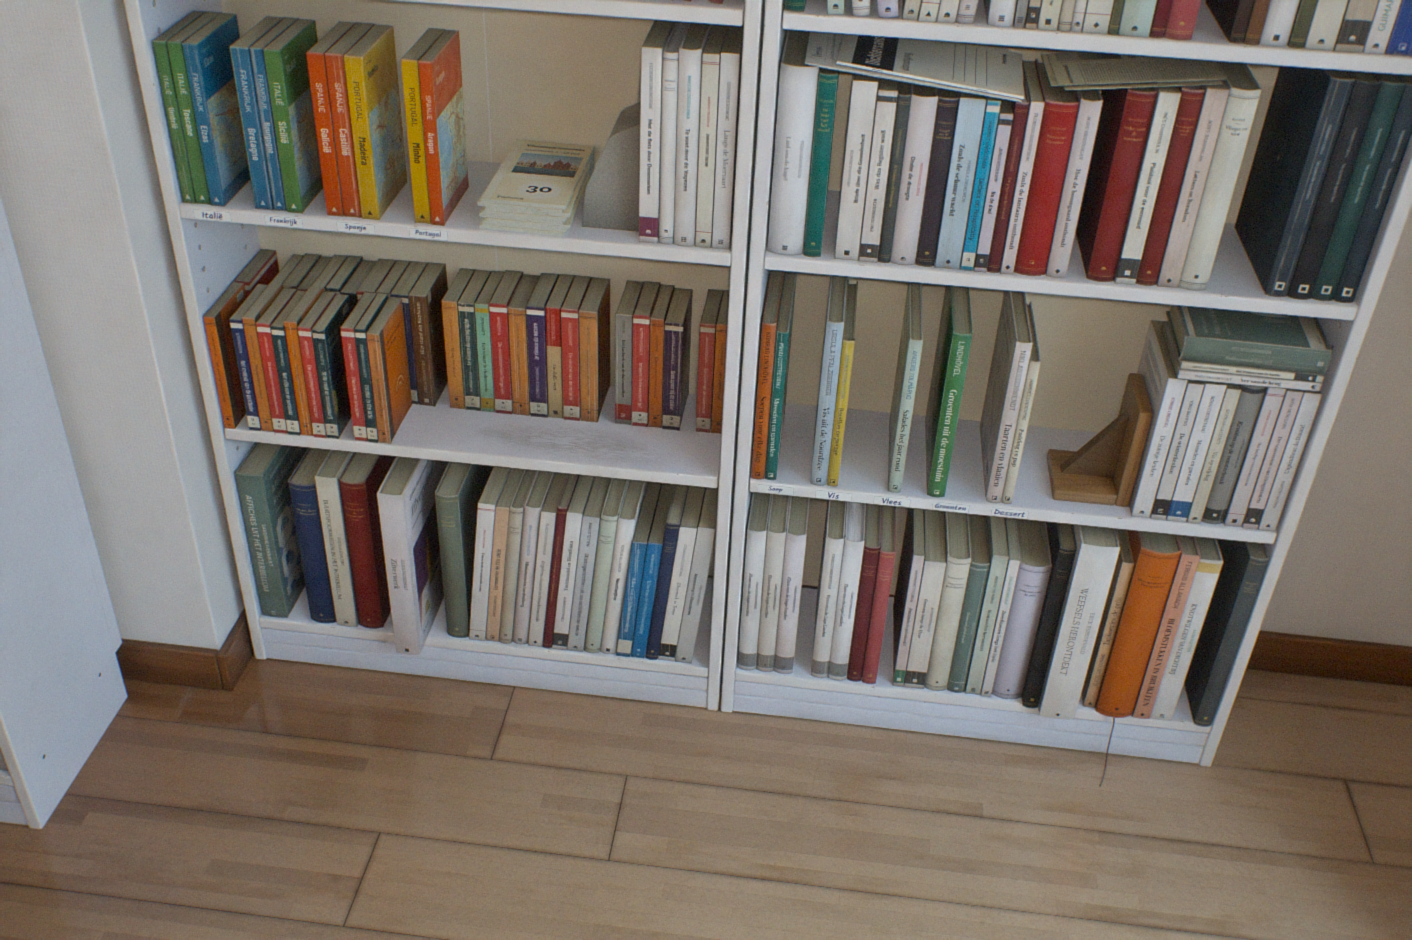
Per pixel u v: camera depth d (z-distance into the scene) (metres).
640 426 1.964
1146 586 1.870
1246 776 2.040
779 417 1.809
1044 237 1.622
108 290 1.739
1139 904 1.846
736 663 2.077
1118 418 1.831
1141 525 1.827
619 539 1.955
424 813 1.931
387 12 1.771
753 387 1.775
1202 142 1.535
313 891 1.818
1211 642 1.958
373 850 1.875
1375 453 1.991
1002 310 1.866
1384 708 2.167
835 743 2.066
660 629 2.040
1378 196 1.544
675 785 1.988
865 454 1.926
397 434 1.926
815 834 1.924
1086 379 1.949
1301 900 1.861
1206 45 1.469
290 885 1.824
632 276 1.944
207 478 1.980
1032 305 1.894
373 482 1.995
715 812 1.950
